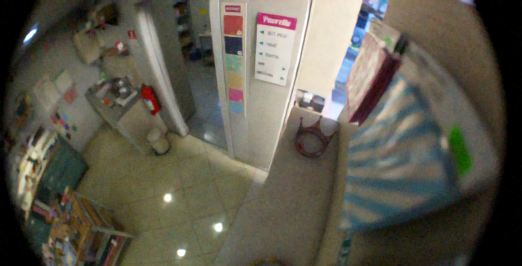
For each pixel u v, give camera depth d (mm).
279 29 737
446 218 62
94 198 1507
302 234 423
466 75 58
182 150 2240
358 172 259
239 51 930
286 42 781
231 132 1708
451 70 91
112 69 1760
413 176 112
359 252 208
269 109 1236
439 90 89
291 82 976
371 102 337
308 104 1540
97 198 1523
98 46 1419
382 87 288
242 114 1394
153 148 2215
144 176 1913
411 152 128
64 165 1213
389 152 179
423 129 113
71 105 1522
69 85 1364
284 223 448
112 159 2002
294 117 739
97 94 1784
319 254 363
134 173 1917
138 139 1857
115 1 779
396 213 116
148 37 1135
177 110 2008
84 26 984
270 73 982
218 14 763
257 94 1167
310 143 649
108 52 1246
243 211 1755
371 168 217
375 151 222
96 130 2263
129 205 1601
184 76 2149
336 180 524
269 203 491
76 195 862
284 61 878
